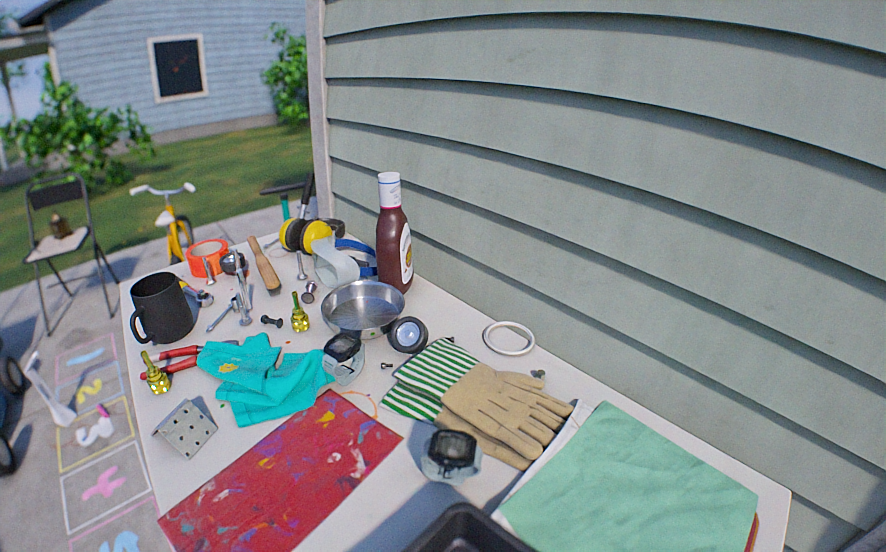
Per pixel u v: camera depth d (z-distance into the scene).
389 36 0.729
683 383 0.501
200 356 0.529
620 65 0.427
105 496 0.882
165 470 0.367
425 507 0.370
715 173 0.388
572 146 0.522
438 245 0.840
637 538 0.323
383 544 0.330
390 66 0.748
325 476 0.393
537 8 0.473
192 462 0.385
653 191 0.451
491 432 0.444
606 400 0.510
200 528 0.313
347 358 0.491
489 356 0.597
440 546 0.316
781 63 0.291
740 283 0.400
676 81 0.383
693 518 0.333
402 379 0.520
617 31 0.416
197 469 0.378
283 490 0.371
